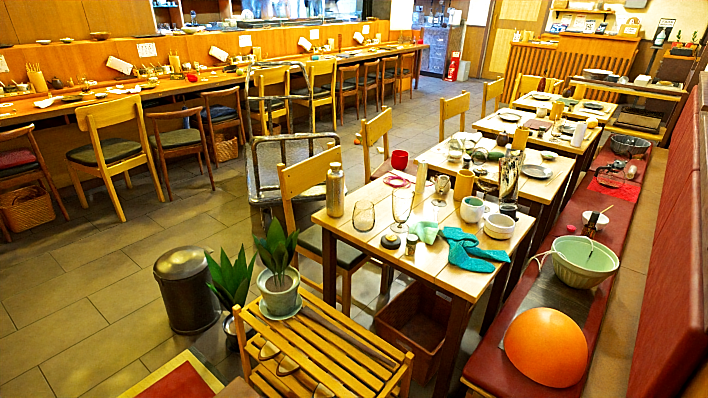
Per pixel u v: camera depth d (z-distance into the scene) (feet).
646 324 3.742
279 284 4.412
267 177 8.871
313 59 14.068
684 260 3.323
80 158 8.284
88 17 9.941
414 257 4.233
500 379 3.878
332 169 4.642
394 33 19.488
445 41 22.739
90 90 9.651
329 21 16.971
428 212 5.097
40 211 8.452
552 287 5.101
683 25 17.451
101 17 10.161
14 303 6.489
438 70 23.692
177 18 17.799
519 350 3.939
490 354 4.142
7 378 5.276
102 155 8.022
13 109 7.999
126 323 6.181
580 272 4.757
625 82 11.367
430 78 23.953
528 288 5.085
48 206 8.558
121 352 5.697
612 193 7.592
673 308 3.040
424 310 6.463
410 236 4.188
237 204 9.611
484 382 3.854
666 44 18.054
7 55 8.527
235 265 5.431
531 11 21.264
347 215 4.971
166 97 11.202
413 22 24.595
